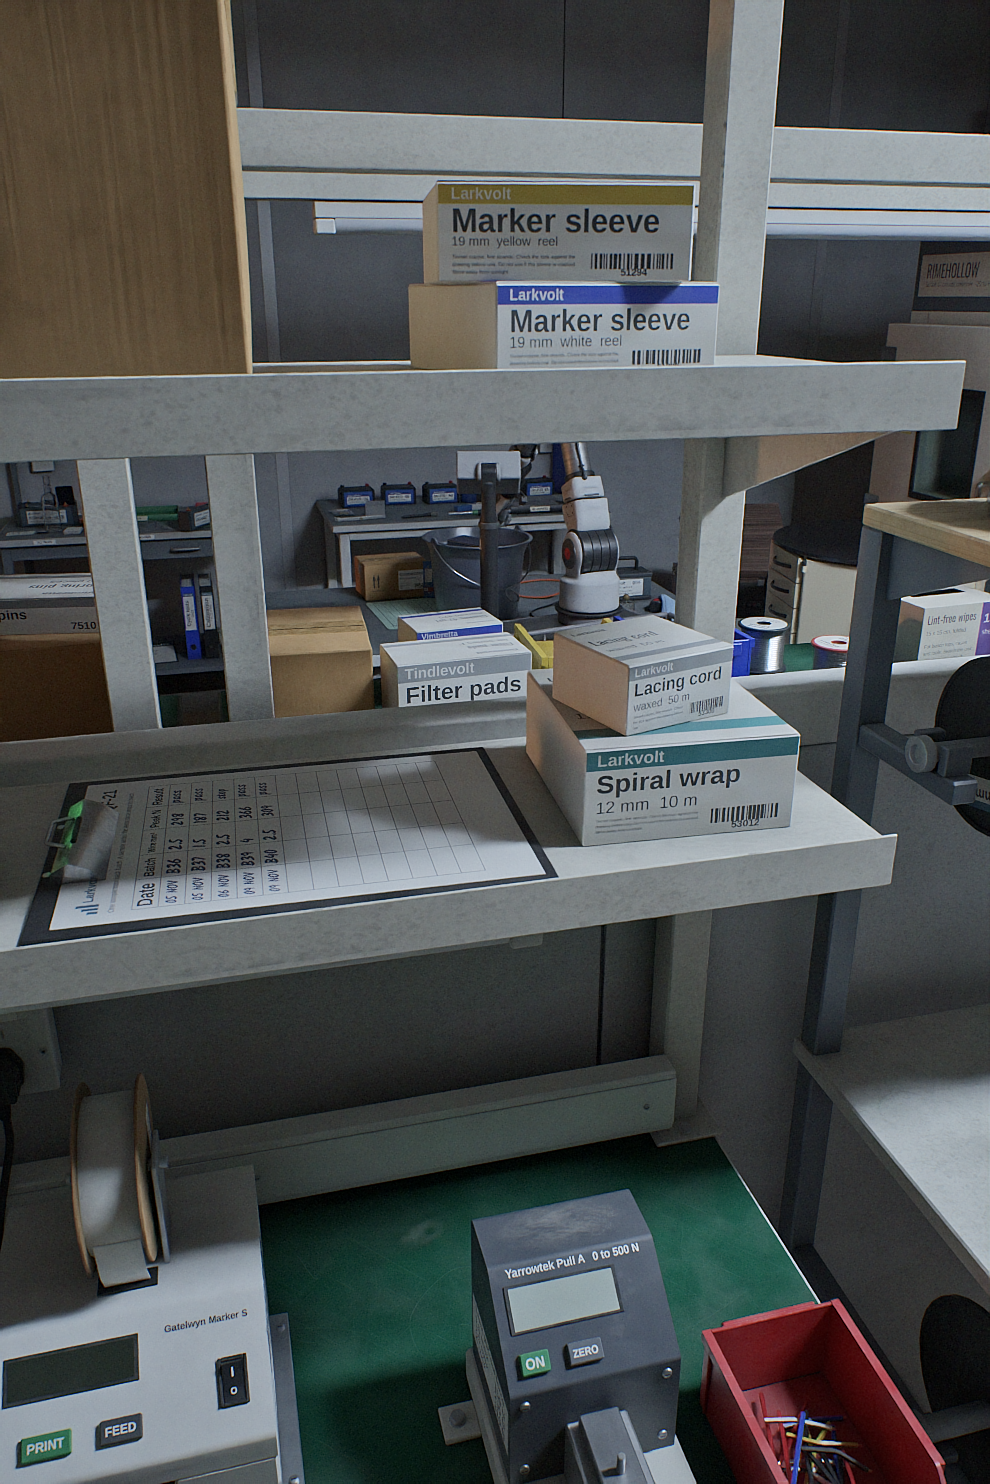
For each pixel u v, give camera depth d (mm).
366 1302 933
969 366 3762
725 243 830
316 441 560
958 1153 995
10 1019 926
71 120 499
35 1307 751
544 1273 765
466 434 577
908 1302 1415
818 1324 846
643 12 4734
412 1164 1029
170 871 708
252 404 546
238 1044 1032
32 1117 1005
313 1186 1010
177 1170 967
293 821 775
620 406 592
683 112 4918
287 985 1022
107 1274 747
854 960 1184
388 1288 946
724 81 794
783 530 3745
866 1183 1314
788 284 5313
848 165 960
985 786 923
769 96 800
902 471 4180
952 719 958
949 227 1376
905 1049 1132
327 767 864
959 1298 1037
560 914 699
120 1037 998
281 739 936
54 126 499
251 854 729
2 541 4276
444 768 861
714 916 1116
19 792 831
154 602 5108
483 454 2597
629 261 608
